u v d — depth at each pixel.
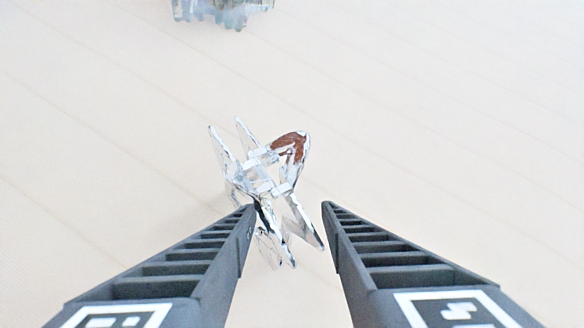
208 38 0.286
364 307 0.071
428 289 0.067
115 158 0.206
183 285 0.077
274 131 0.241
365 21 0.347
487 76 0.329
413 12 0.375
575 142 0.296
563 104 0.325
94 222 0.182
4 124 0.206
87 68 0.243
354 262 0.083
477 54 0.349
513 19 0.408
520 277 0.209
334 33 0.324
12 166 0.192
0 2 0.265
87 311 0.063
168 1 0.305
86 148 0.207
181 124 0.230
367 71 0.300
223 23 0.302
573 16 0.445
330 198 0.218
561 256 0.224
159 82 0.248
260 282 0.180
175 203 0.197
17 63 0.234
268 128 0.242
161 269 0.086
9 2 0.267
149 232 0.185
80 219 0.182
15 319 0.152
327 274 0.189
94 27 0.268
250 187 0.137
